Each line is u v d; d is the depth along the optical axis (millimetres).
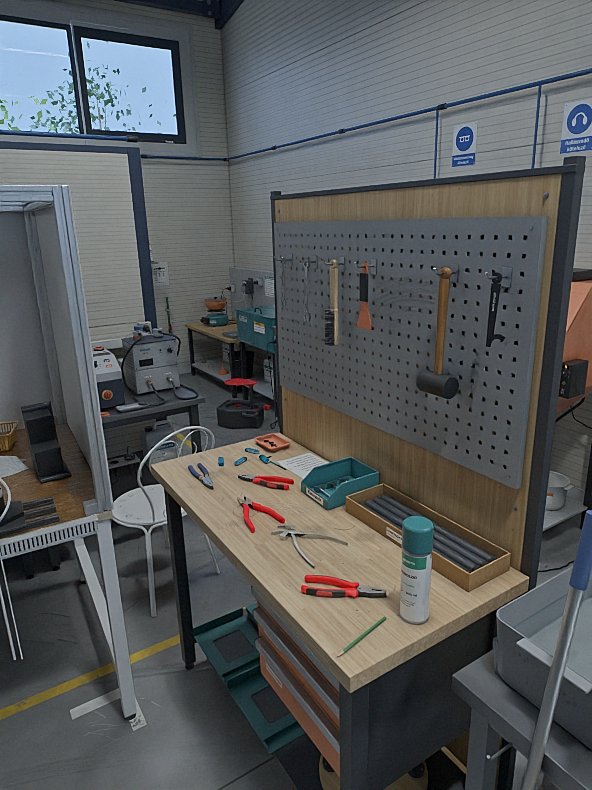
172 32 5782
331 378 1884
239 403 5084
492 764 1191
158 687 2174
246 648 2132
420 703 1293
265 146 5712
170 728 1995
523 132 3275
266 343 5017
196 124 6118
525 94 3222
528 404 1257
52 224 1894
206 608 2615
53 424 2121
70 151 3172
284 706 1871
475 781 1205
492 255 1250
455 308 1369
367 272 1572
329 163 4872
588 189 3014
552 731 1028
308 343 1968
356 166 4579
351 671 1075
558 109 3075
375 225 1561
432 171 3911
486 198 1258
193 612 2590
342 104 4588
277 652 1481
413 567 1155
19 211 2296
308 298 1916
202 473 1948
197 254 6505
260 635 1563
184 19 5830
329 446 2005
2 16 5002
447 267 1367
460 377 1419
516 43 3214
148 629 2488
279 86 5309
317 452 2083
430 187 1391
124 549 3110
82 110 5468
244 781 1798
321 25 4634
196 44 5954
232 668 2033
